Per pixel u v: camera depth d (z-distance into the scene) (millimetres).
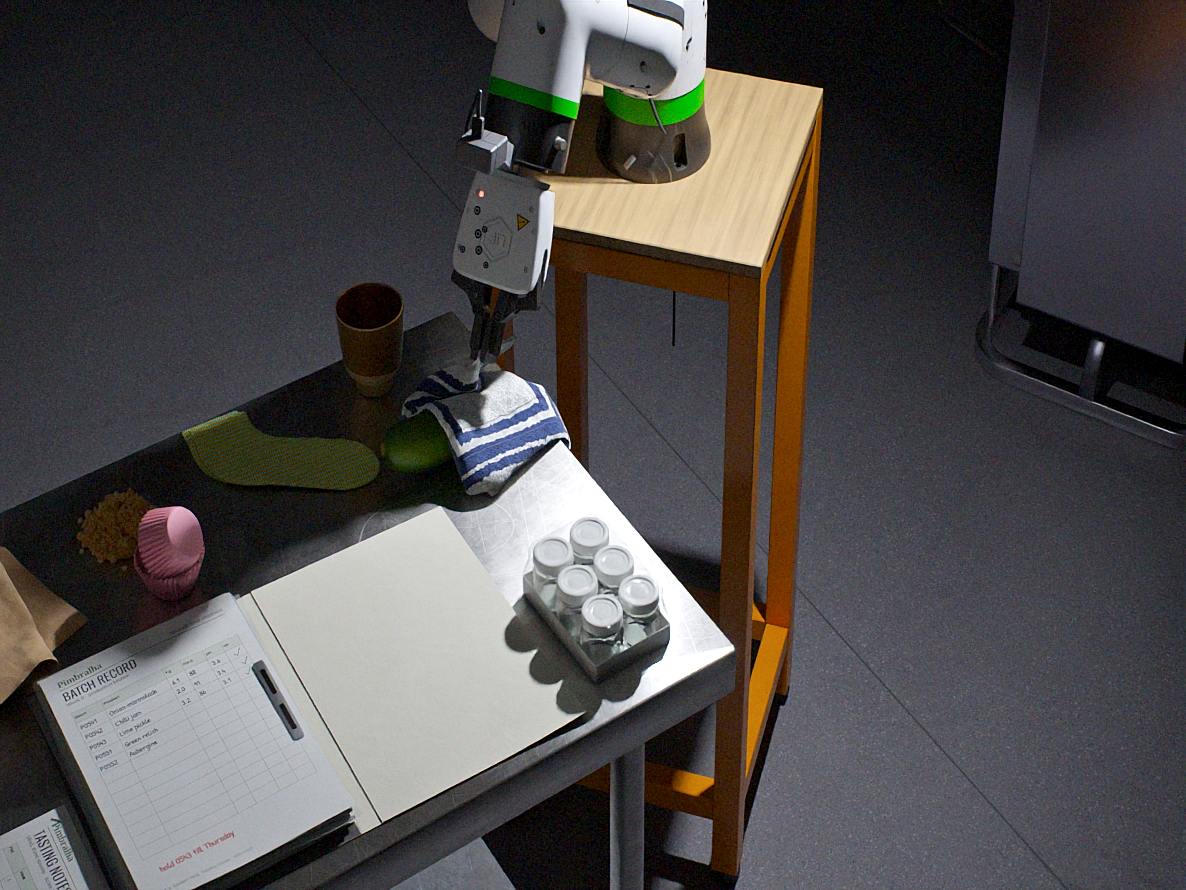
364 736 2078
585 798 3279
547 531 2285
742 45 4838
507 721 2090
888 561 3643
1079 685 3435
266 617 2195
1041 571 3622
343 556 2258
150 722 2067
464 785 2036
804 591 3594
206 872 1935
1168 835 3216
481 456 2319
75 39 4888
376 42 4864
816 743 3354
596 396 3963
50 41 4883
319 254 4288
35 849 1981
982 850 3200
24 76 4777
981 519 3715
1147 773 3303
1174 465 3810
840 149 4535
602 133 2760
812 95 2877
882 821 3241
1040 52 3738
